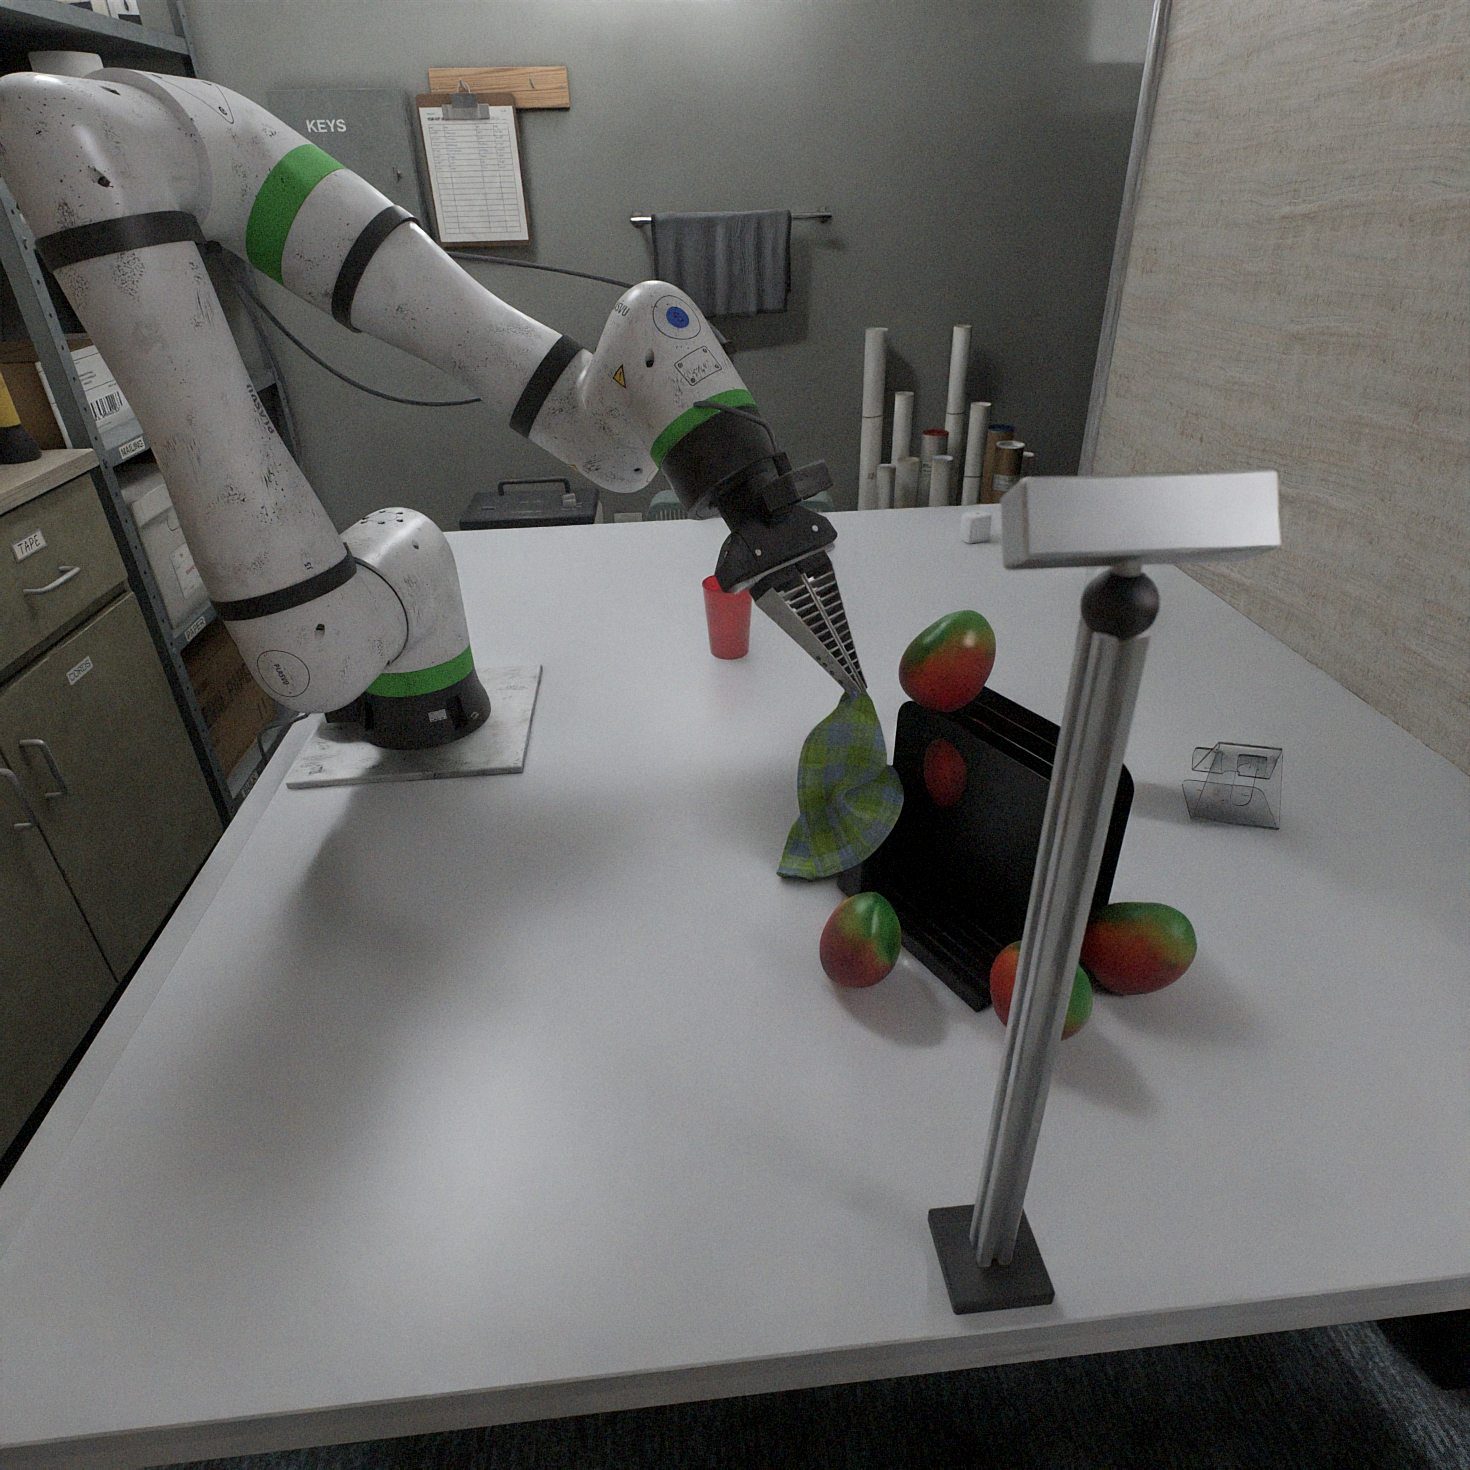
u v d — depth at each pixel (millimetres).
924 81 2261
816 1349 530
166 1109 678
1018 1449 1107
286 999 767
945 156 2345
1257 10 1265
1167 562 341
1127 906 735
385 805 1005
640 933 826
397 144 2192
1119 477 320
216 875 913
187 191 754
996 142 2337
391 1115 670
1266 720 1119
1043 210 2421
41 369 1670
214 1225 601
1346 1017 728
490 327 875
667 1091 682
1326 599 1210
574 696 1208
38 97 646
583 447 906
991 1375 1176
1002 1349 569
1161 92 1507
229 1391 518
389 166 2213
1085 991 664
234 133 789
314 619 834
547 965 795
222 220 803
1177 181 1479
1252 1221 589
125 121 687
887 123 2300
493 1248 584
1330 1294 553
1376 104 1074
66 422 1644
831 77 2245
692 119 2269
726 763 1062
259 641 831
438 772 1043
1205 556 331
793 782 1026
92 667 1618
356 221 832
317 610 834
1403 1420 1125
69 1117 677
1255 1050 703
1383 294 1083
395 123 2171
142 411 752
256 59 2152
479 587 1541
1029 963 447
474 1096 682
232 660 2232
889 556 1626
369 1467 1106
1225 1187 609
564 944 816
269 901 873
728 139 2295
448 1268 574
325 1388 518
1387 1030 716
